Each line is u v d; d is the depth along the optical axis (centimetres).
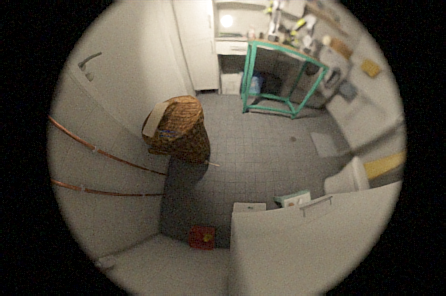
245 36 64.1
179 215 58.1
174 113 45.7
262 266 6.0
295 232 13.4
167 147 38.6
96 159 16.7
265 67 131.7
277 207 61.0
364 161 52.9
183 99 52.9
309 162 80.4
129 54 24.4
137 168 43.3
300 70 82.7
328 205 20.8
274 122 110.6
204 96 142.8
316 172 73.4
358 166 29.3
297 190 66.6
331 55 44.1
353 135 80.2
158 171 65.1
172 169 79.7
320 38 47.7
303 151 87.9
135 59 30.8
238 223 25.3
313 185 66.7
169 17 29.5
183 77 93.5
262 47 69.9
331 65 56.0
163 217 55.2
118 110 31.5
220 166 82.2
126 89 33.5
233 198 67.5
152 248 26.1
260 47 70.3
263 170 79.3
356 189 23.8
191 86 121.8
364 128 54.3
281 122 111.0
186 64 92.2
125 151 34.8
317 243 6.4
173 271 15.2
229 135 99.8
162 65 60.0
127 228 22.4
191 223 55.4
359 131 65.9
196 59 87.6
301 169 77.1
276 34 40.7
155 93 62.5
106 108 20.8
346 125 96.0
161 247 30.8
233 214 35.5
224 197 68.0
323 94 104.5
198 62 91.7
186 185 72.5
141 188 44.0
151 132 34.5
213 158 86.2
